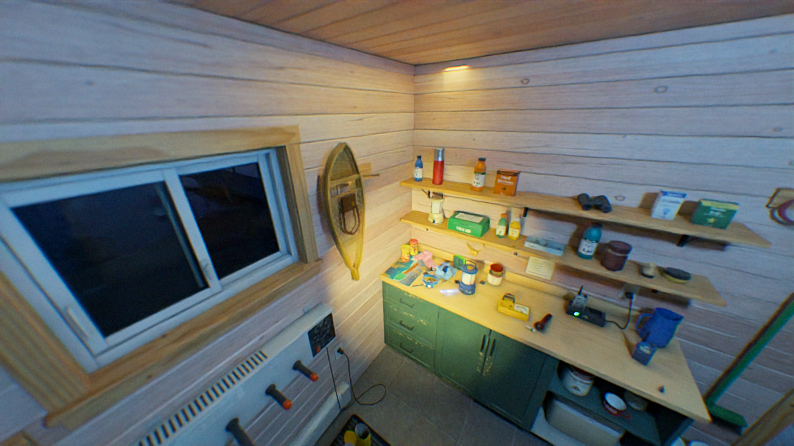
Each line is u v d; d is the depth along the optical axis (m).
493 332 1.475
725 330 1.235
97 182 0.680
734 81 0.968
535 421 1.644
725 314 1.215
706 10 0.813
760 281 1.111
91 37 0.575
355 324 1.800
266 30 0.876
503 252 1.780
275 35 0.904
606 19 0.877
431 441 1.635
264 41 0.879
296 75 1.004
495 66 1.414
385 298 1.982
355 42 1.097
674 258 1.254
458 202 1.845
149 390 0.832
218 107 0.811
